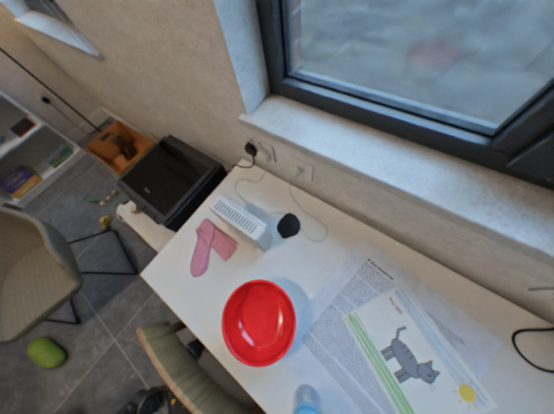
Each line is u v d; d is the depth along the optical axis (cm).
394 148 49.2
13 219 108.9
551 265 36.5
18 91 180.9
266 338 56.1
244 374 54.6
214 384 59.7
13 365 137.2
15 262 119.7
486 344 49.5
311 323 57.1
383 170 47.1
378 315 55.4
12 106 180.8
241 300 59.9
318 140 53.9
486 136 41.2
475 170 43.7
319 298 59.5
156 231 94.4
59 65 187.8
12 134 181.5
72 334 139.8
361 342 53.4
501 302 52.5
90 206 187.0
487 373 47.4
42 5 127.4
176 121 109.4
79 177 205.9
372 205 60.1
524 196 39.9
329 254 64.3
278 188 77.6
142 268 152.5
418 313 54.2
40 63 183.1
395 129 48.9
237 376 54.7
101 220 170.2
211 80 59.4
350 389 49.9
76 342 137.1
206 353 100.8
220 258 69.4
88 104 223.0
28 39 171.8
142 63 78.3
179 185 85.0
